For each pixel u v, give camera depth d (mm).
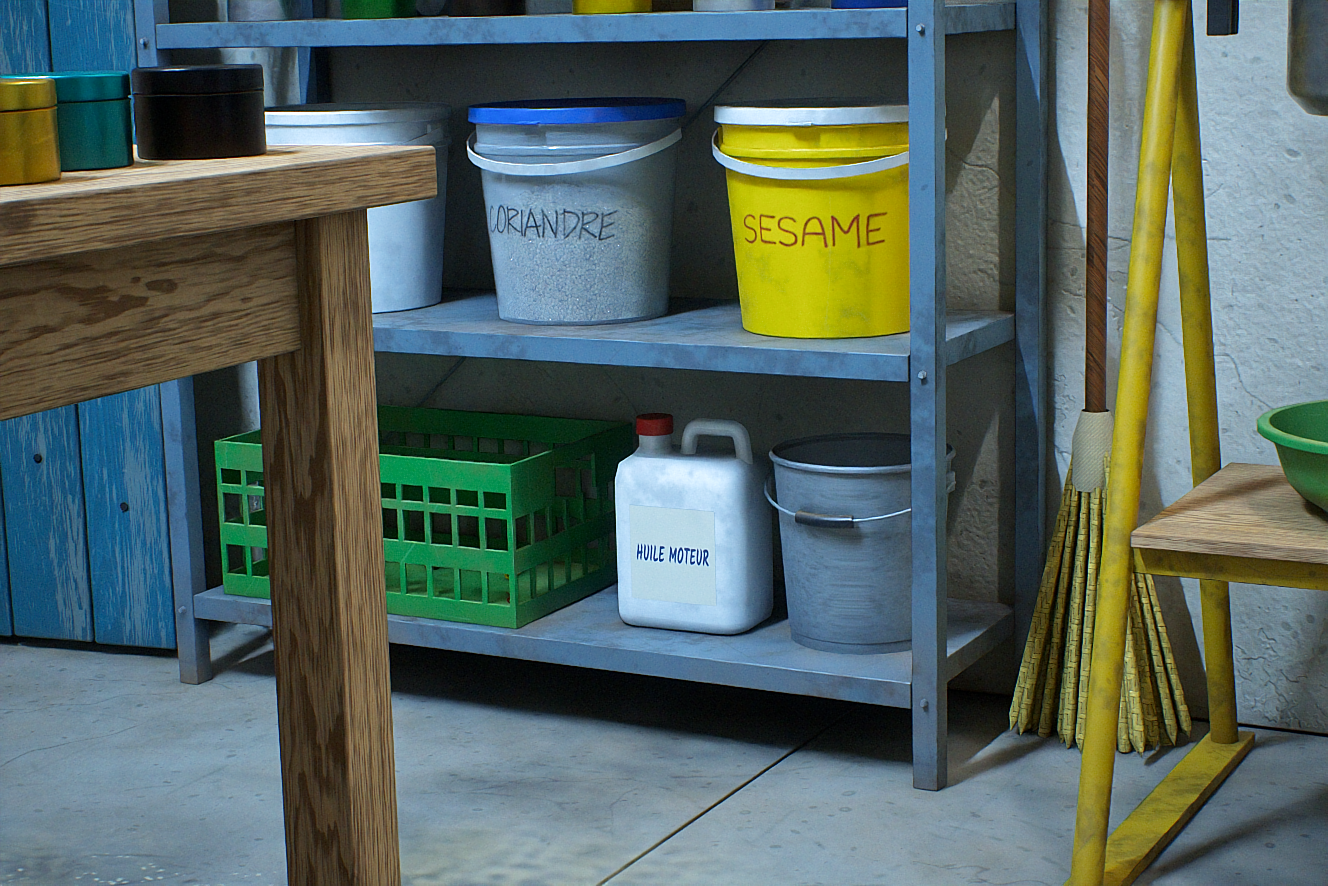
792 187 2576
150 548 3132
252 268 1293
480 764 2700
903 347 2542
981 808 2513
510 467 2778
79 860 2430
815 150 2553
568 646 2760
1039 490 2799
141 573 3144
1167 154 2271
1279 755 2658
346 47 3188
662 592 2779
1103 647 2243
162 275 1227
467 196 3140
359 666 1382
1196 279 2417
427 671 3077
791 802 2547
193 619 3026
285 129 2878
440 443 3233
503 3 2743
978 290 2823
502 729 2826
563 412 3130
